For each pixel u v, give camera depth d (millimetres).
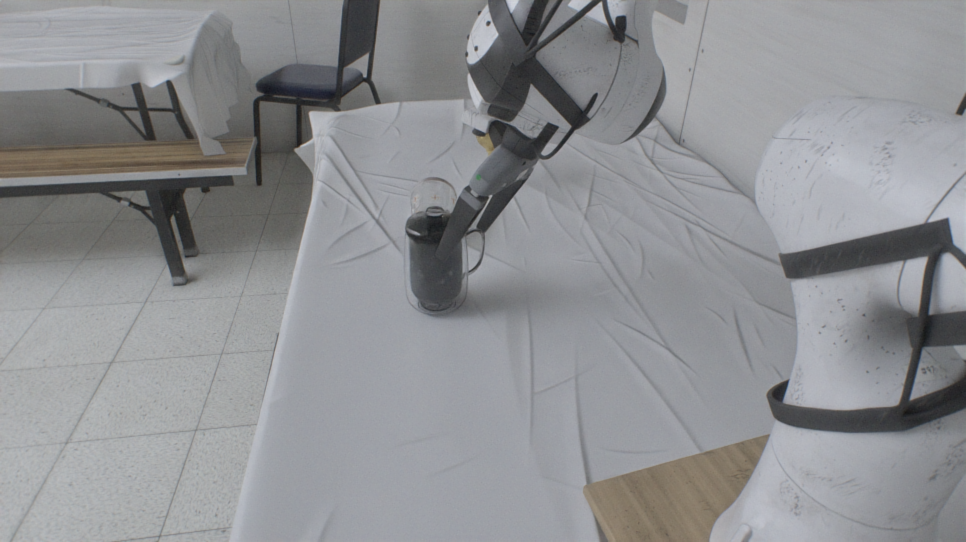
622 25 518
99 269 2237
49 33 2118
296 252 2376
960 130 331
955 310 317
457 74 3144
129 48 1989
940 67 749
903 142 339
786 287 917
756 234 1045
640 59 527
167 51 1975
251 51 2941
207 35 2194
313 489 592
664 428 677
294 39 2941
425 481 609
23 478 1478
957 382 376
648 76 528
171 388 1740
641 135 1439
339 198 1107
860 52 873
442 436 657
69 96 2929
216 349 1885
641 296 891
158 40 2093
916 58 782
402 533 560
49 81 1817
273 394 684
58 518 1391
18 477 1480
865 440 380
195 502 1431
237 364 1830
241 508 563
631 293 896
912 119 347
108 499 1434
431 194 988
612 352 783
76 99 2941
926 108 357
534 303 869
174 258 2107
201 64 2074
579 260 970
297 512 569
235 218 2592
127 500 1433
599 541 558
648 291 903
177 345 1896
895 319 385
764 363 774
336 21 2926
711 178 1228
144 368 1806
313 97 2608
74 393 1715
